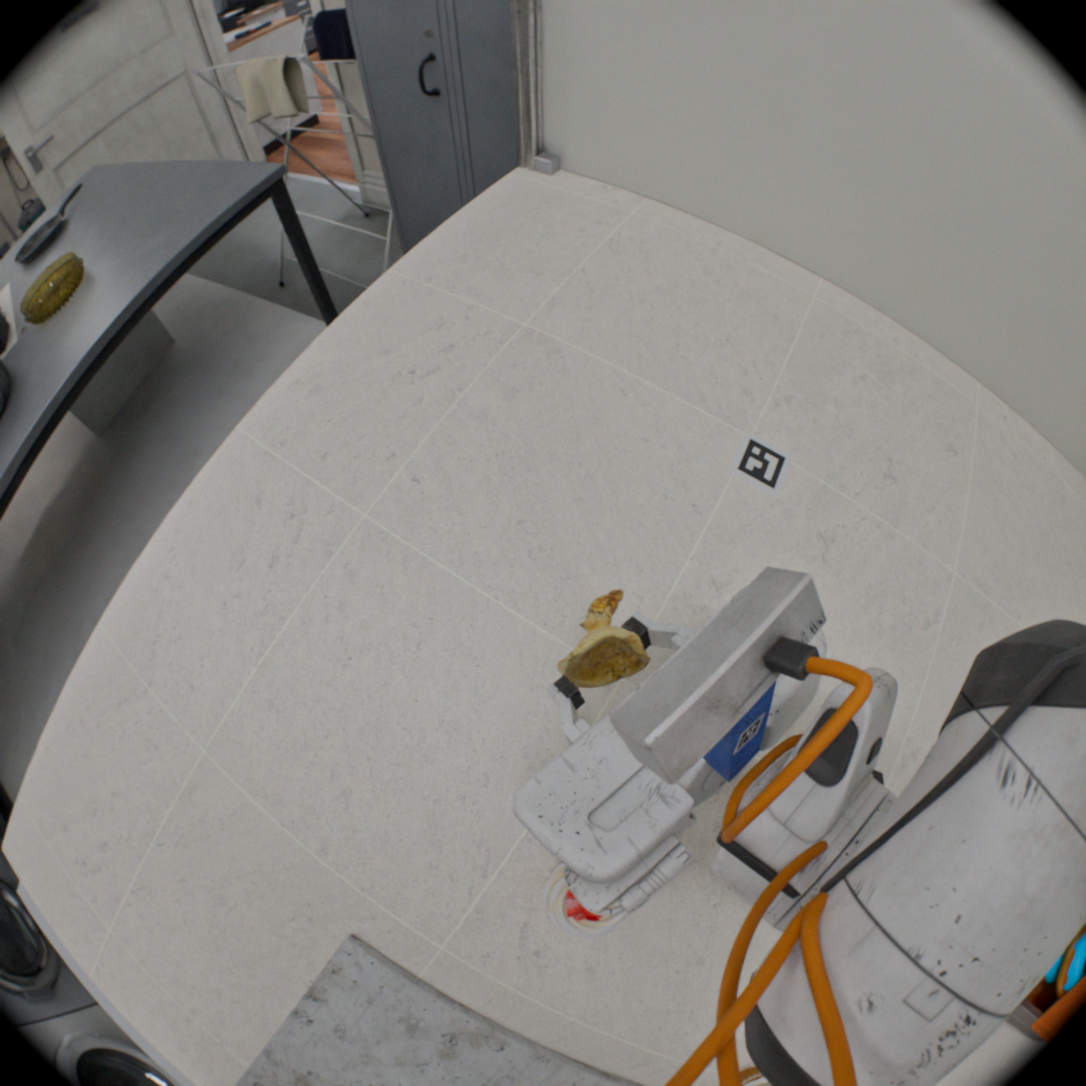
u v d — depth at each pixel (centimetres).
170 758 39.7
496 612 44.7
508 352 54.6
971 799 10.0
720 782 26.8
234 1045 28.9
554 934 35.1
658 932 34.9
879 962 9.1
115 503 121.3
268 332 140.6
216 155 191.2
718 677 16.9
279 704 41.9
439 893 36.4
